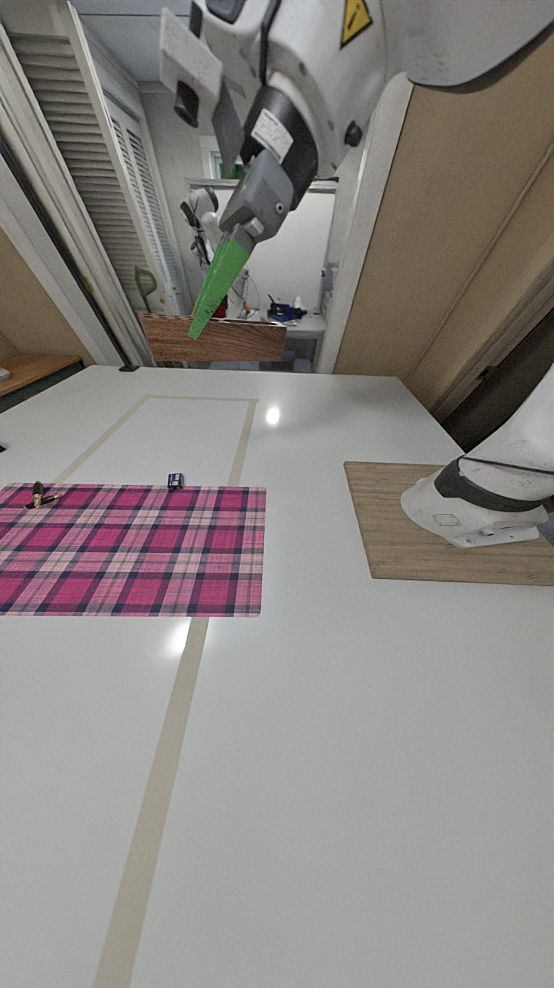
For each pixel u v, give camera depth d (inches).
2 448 20.73
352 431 24.97
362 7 5.15
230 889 6.72
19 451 21.01
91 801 7.73
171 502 17.08
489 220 25.14
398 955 6.14
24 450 21.13
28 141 40.20
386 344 37.36
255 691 9.80
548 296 21.90
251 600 12.35
